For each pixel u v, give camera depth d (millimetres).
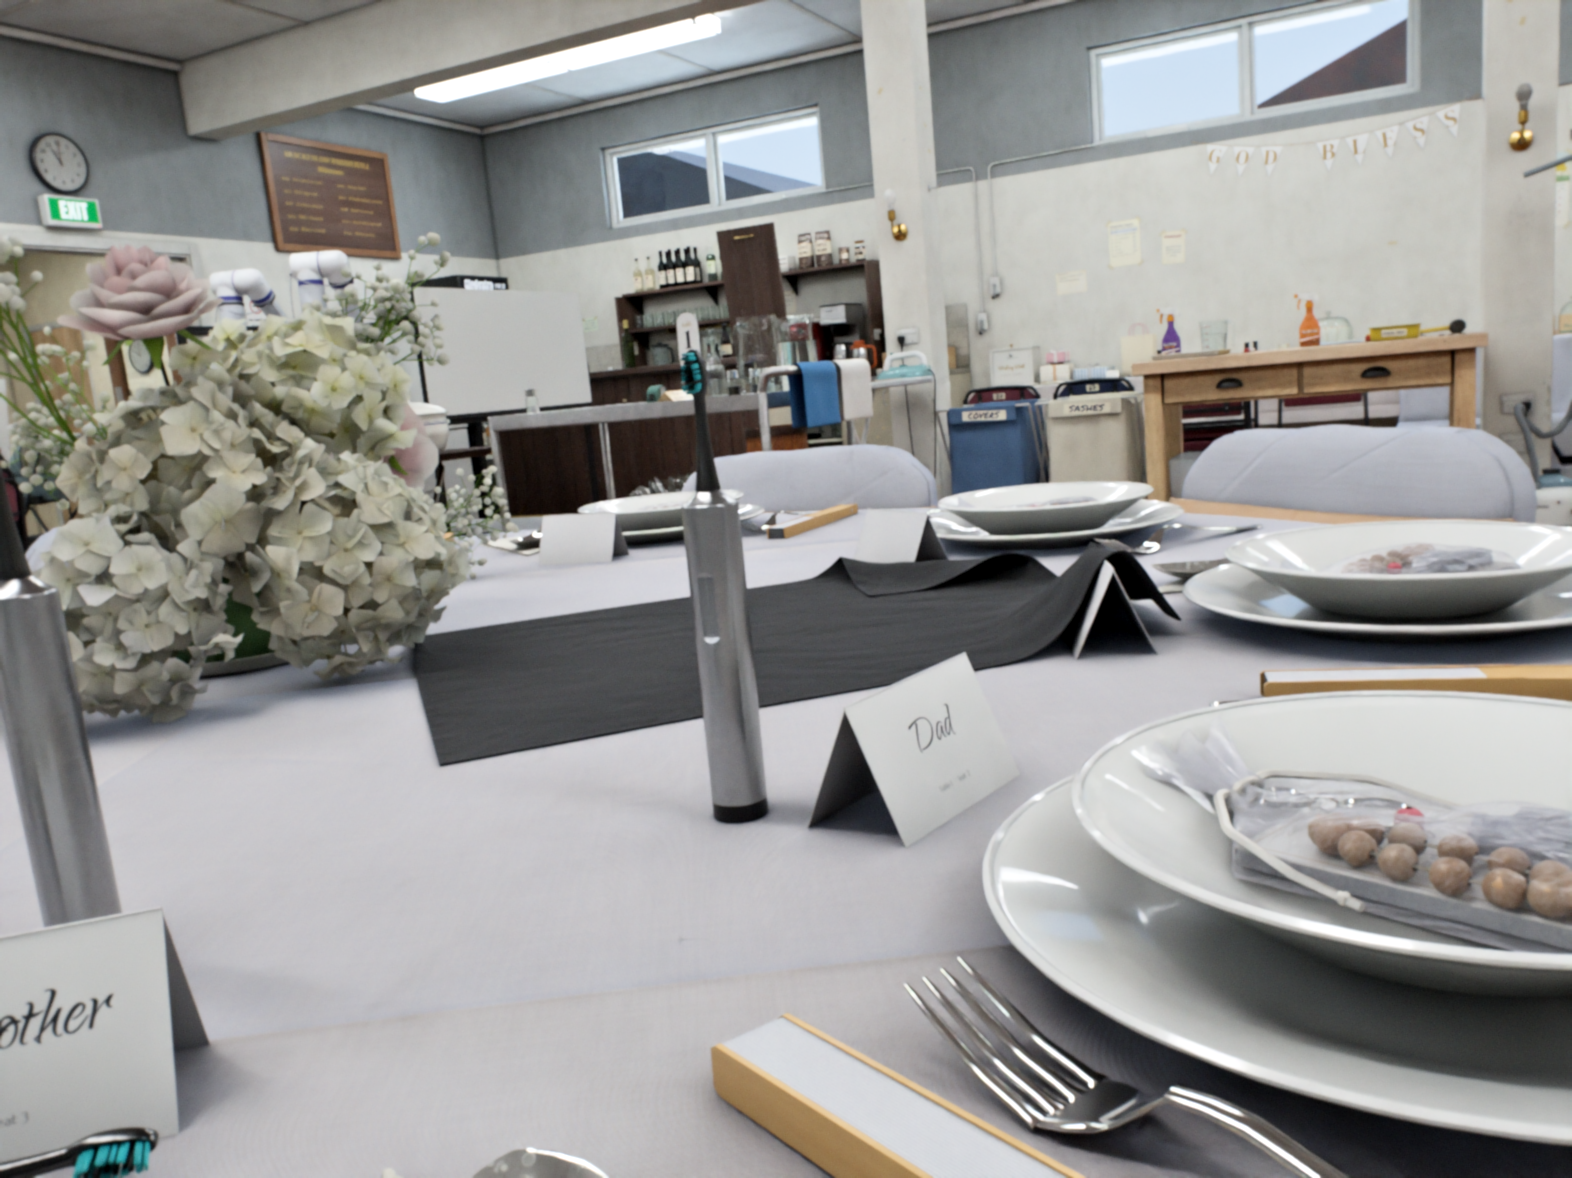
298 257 6255
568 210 10176
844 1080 268
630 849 452
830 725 590
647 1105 288
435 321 975
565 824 485
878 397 8626
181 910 433
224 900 439
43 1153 268
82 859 379
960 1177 231
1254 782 385
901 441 6096
